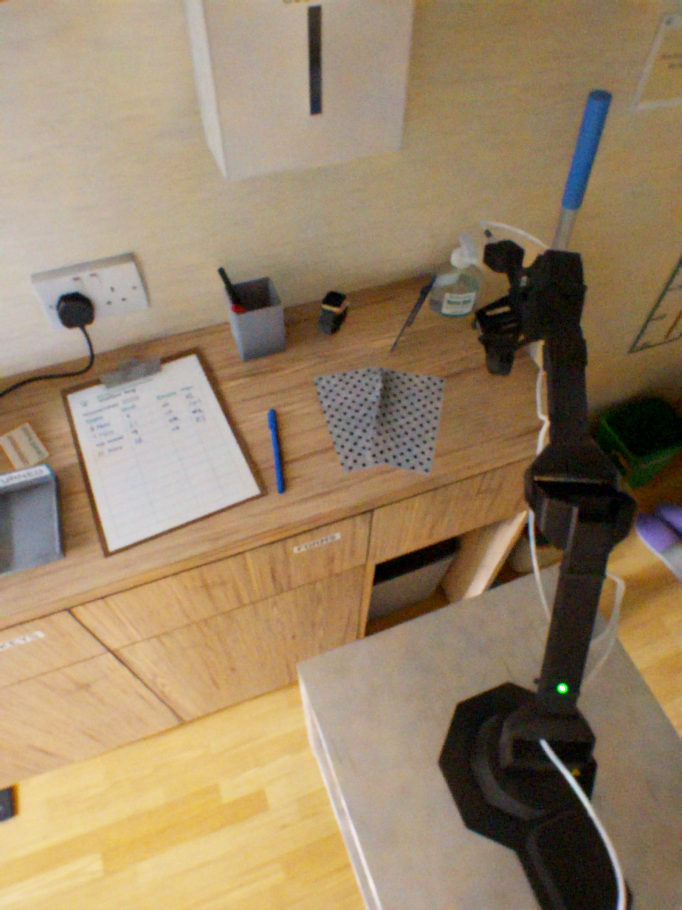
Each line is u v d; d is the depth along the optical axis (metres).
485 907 0.686
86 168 0.727
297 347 0.971
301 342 0.978
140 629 0.884
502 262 0.807
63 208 0.755
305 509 0.790
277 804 1.367
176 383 0.916
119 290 0.852
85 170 0.729
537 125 0.919
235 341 0.969
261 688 1.380
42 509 0.779
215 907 1.245
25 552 0.741
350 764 0.779
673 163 1.092
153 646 0.953
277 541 0.821
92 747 1.275
